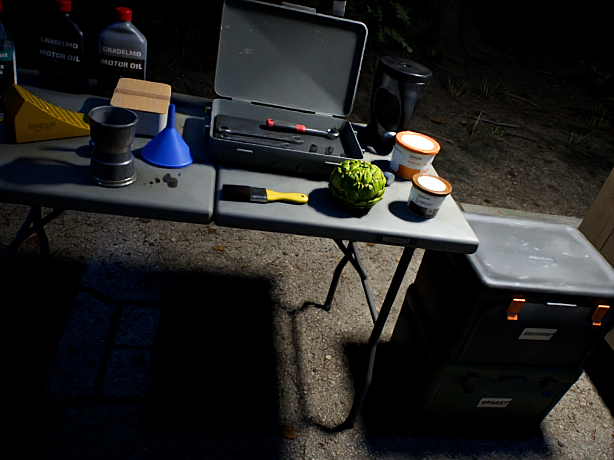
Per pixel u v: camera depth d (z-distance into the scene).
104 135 1.007
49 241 2.013
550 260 1.508
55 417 1.436
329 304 2.005
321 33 1.394
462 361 1.514
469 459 1.611
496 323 1.432
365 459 1.536
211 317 1.865
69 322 1.716
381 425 1.641
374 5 3.722
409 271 2.354
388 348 1.916
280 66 1.404
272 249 2.268
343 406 1.673
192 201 1.087
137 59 1.364
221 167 1.232
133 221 2.225
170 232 2.216
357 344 1.909
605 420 1.859
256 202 1.137
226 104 1.399
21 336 1.629
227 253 2.180
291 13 1.364
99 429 1.437
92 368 1.592
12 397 1.453
